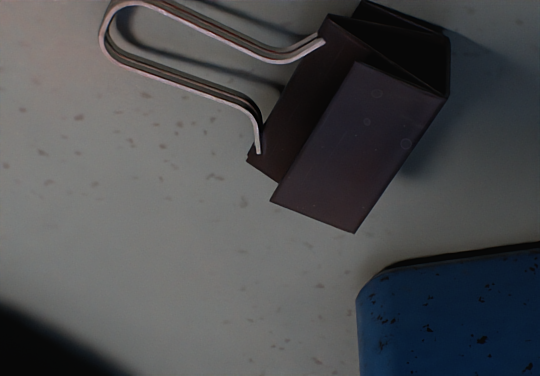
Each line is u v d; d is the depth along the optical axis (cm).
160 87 22.5
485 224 24.9
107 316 26.7
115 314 26.6
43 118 23.0
